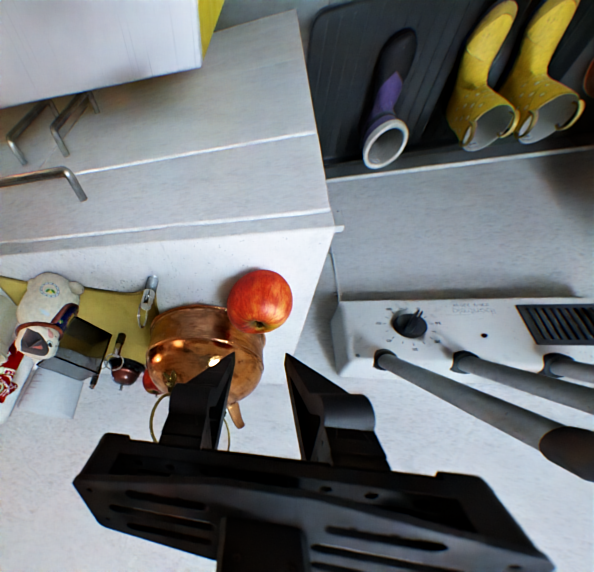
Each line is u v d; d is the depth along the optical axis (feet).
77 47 0.876
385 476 0.284
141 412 1.929
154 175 1.030
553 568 0.212
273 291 0.756
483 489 0.262
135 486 0.292
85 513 1.667
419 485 0.272
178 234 0.811
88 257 0.920
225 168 0.944
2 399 1.570
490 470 1.353
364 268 2.139
